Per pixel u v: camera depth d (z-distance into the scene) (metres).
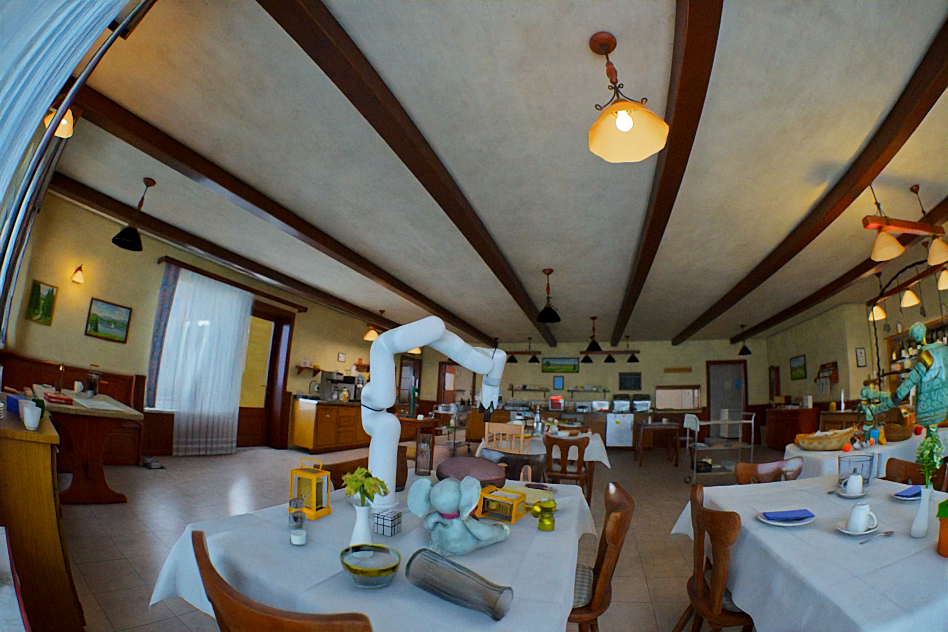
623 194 2.447
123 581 0.958
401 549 0.769
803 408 4.829
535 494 1.349
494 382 1.404
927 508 0.262
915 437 1.052
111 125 1.357
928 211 1.249
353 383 6.476
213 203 2.739
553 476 3.103
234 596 0.382
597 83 1.482
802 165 1.613
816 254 2.720
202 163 2.060
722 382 9.195
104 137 1.577
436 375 10.123
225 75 1.390
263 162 2.219
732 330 6.597
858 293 3.455
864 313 3.734
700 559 0.863
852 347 3.770
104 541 1.193
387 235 3.467
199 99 1.518
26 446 0.516
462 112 1.799
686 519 1.273
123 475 2.307
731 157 1.784
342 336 7.041
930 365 0.802
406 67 1.483
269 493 3.009
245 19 1.078
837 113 1.077
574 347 8.910
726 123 1.522
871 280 2.925
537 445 3.484
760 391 6.902
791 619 0.371
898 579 0.197
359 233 3.433
